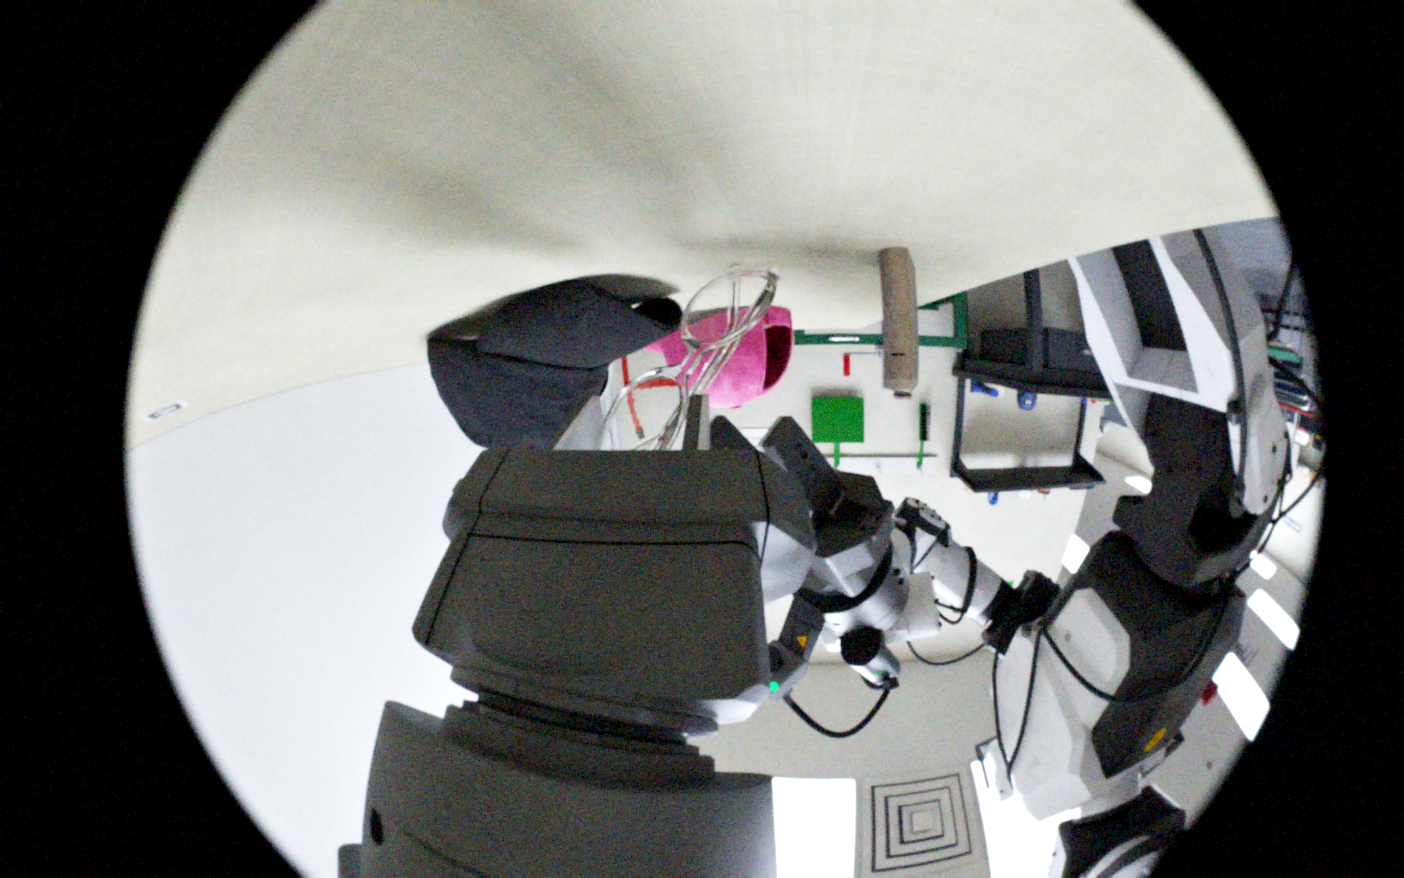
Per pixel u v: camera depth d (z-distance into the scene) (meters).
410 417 0.387
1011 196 0.066
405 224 0.058
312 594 0.185
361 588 0.270
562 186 0.074
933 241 0.128
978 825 0.557
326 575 0.215
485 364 0.207
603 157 0.064
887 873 0.506
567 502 0.077
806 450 0.158
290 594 0.149
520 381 0.220
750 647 0.055
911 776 0.969
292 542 0.171
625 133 0.055
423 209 0.056
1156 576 0.111
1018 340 0.845
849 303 0.364
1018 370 0.796
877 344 1.046
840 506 0.166
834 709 1.506
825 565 0.165
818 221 0.121
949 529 0.464
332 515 0.242
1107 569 0.171
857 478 0.182
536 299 0.180
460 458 0.494
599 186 0.079
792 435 0.152
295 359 0.108
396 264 0.080
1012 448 1.282
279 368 0.102
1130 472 3.365
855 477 0.184
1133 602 0.123
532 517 0.076
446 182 0.050
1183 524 0.086
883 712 1.410
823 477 0.167
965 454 1.351
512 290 0.173
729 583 0.065
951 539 0.466
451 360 0.210
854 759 1.164
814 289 0.282
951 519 1.446
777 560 0.088
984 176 0.060
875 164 0.070
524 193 0.071
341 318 0.098
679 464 0.089
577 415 0.133
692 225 0.124
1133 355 0.130
